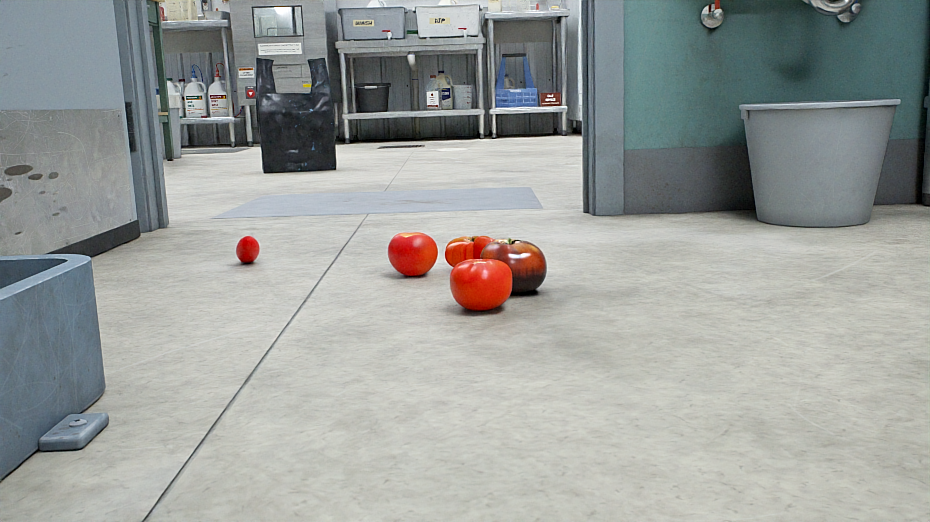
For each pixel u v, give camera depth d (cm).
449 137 686.0
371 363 91.3
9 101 136.9
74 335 77.6
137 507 60.0
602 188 198.0
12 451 66.4
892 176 200.0
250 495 61.2
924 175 195.1
